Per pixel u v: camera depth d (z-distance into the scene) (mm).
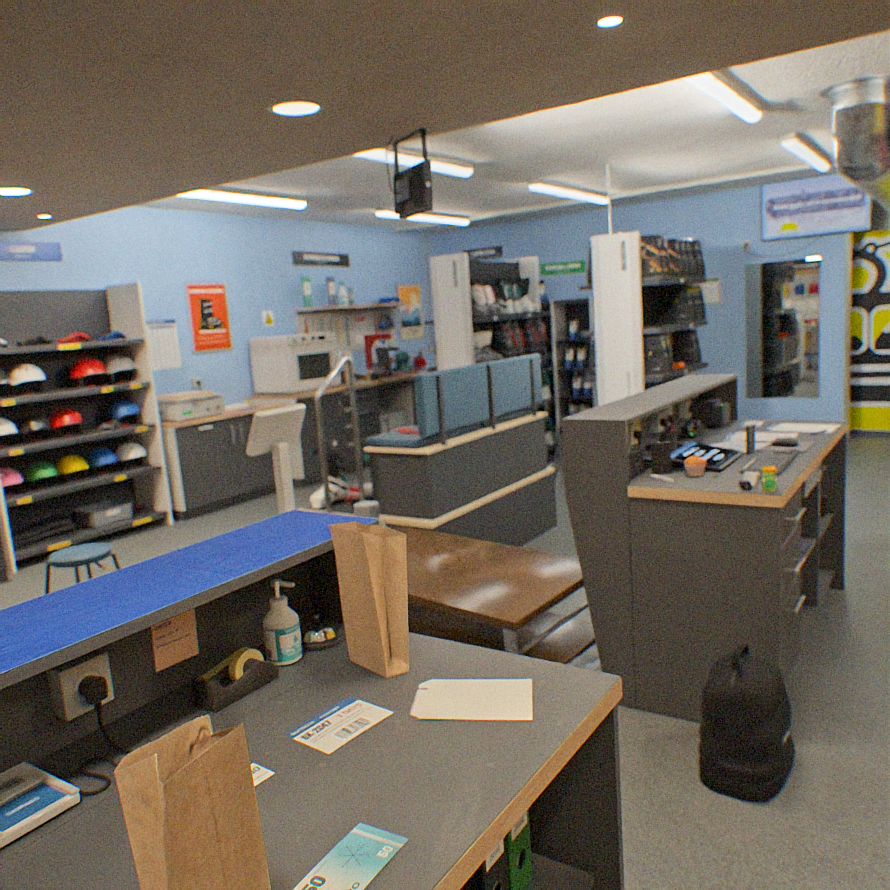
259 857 782
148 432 6284
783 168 6880
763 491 2578
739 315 8289
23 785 1125
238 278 7383
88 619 1163
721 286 8339
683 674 2812
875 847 2130
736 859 2123
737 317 8304
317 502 4717
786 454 3067
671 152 5809
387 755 1179
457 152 5246
